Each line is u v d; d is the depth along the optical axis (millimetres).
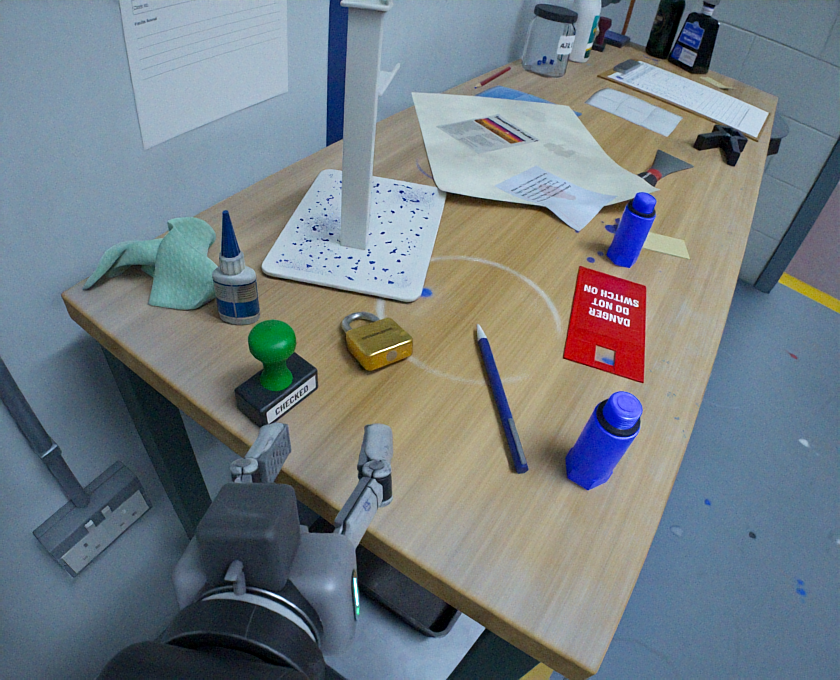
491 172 643
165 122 523
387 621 850
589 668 272
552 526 333
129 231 552
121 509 677
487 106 795
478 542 321
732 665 1059
